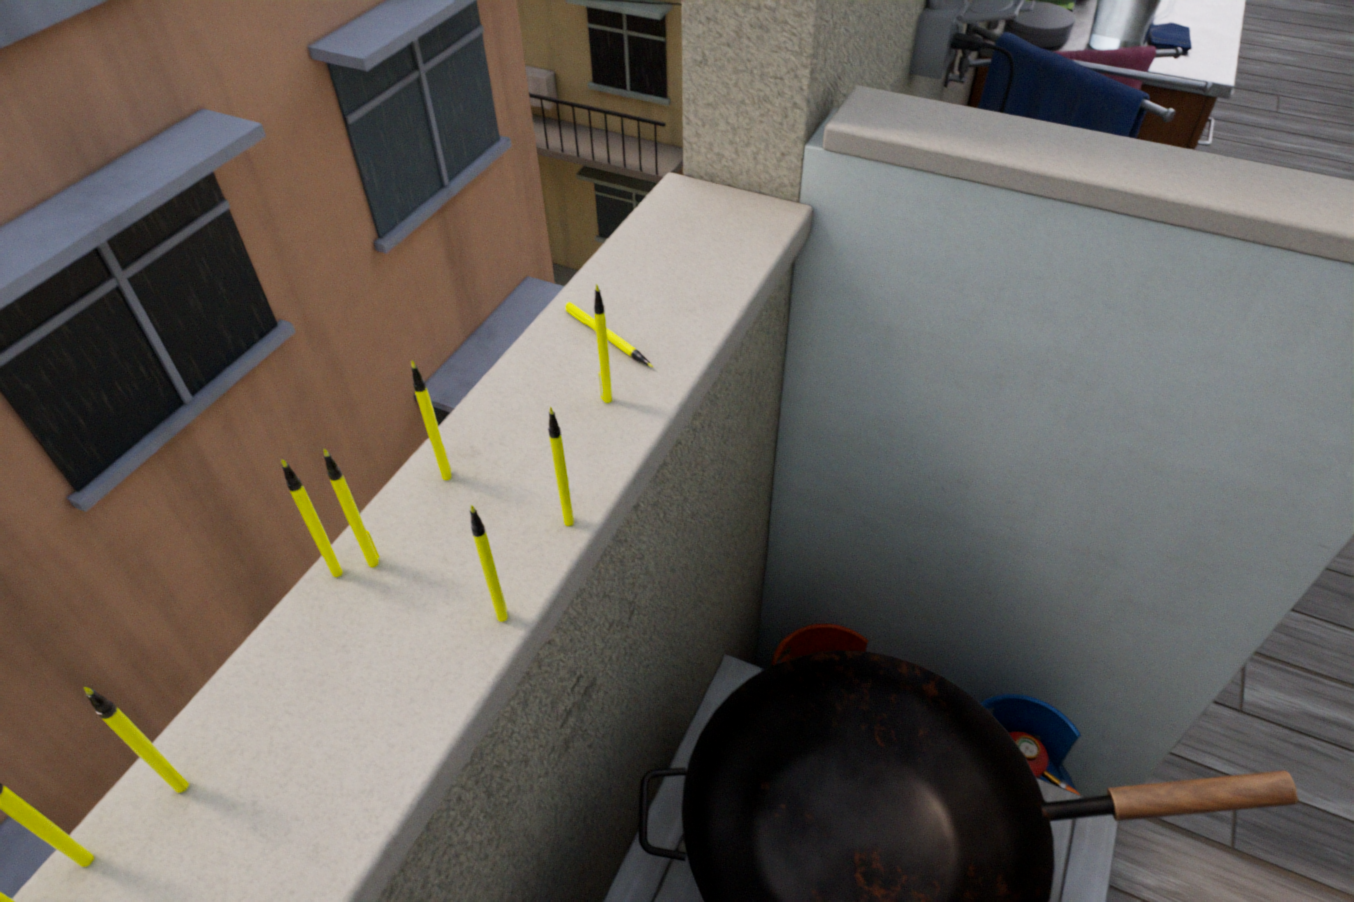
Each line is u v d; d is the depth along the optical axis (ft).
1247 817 5.506
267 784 1.987
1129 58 5.791
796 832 3.054
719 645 4.768
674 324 3.034
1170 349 3.290
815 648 5.131
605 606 2.908
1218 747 5.806
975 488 4.152
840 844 3.026
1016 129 3.229
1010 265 3.336
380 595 2.317
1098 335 3.374
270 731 2.070
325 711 2.102
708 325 3.029
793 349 4.057
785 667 3.164
